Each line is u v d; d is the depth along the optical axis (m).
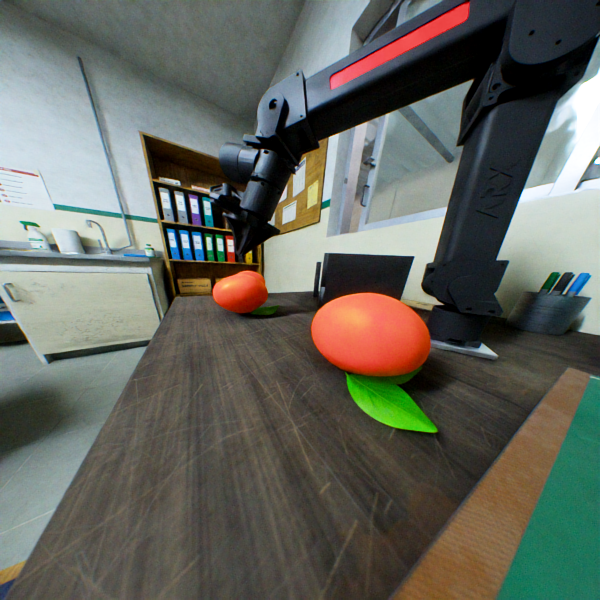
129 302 1.109
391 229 0.617
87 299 1.005
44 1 0.867
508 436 0.106
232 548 0.060
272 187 0.261
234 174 0.278
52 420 0.682
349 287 0.219
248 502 0.071
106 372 0.982
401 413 0.111
